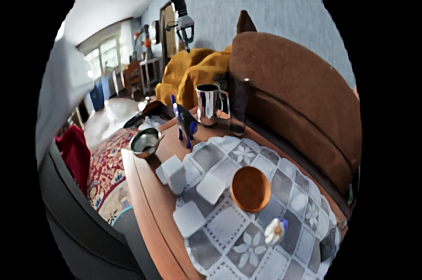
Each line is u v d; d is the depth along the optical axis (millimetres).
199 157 422
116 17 1829
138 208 284
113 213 687
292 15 456
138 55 3754
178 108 438
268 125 713
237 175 308
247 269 162
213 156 422
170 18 3071
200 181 352
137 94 2954
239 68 748
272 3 565
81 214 140
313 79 313
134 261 307
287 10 470
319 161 380
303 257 105
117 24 2350
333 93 196
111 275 111
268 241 167
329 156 291
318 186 237
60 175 88
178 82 1305
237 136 499
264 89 630
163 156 437
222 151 441
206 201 307
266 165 369
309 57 292
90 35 1487
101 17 1168
